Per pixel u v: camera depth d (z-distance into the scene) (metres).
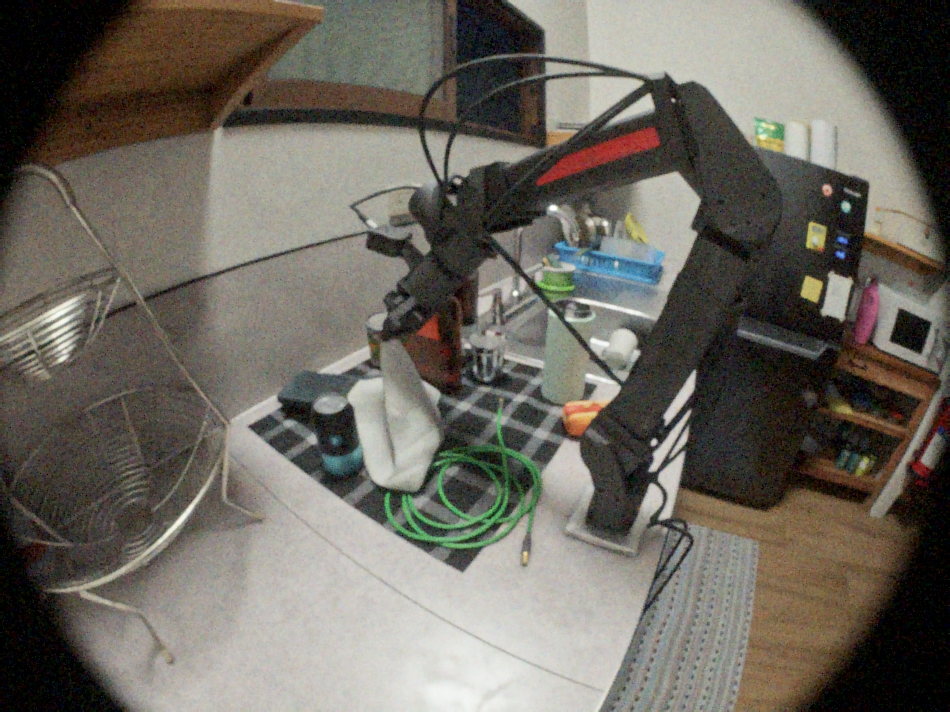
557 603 0.323
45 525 0.201
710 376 0.298
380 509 0.439
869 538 0.959
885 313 0.915
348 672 0.250
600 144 0.264
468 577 0.357
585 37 1.483
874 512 1.053
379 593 0.334
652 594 1.081
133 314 0.394
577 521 0.407
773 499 1.381
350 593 0.331
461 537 0.394
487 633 0.297
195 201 0.441
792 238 0.949
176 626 0.246
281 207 0.578
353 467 0.482
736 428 1.292
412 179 0.830
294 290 0.641
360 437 0.512
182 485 0.435
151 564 0.305
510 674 0.256
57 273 0.279
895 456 0.957
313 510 0.430
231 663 0.230
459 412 0.627
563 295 1.179
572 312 0.574
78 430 0.333
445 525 0.413
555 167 0.301
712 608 0.967
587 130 0.240
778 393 1.141
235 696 0.200
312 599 0.318
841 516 1.149
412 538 0.402
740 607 0.934
